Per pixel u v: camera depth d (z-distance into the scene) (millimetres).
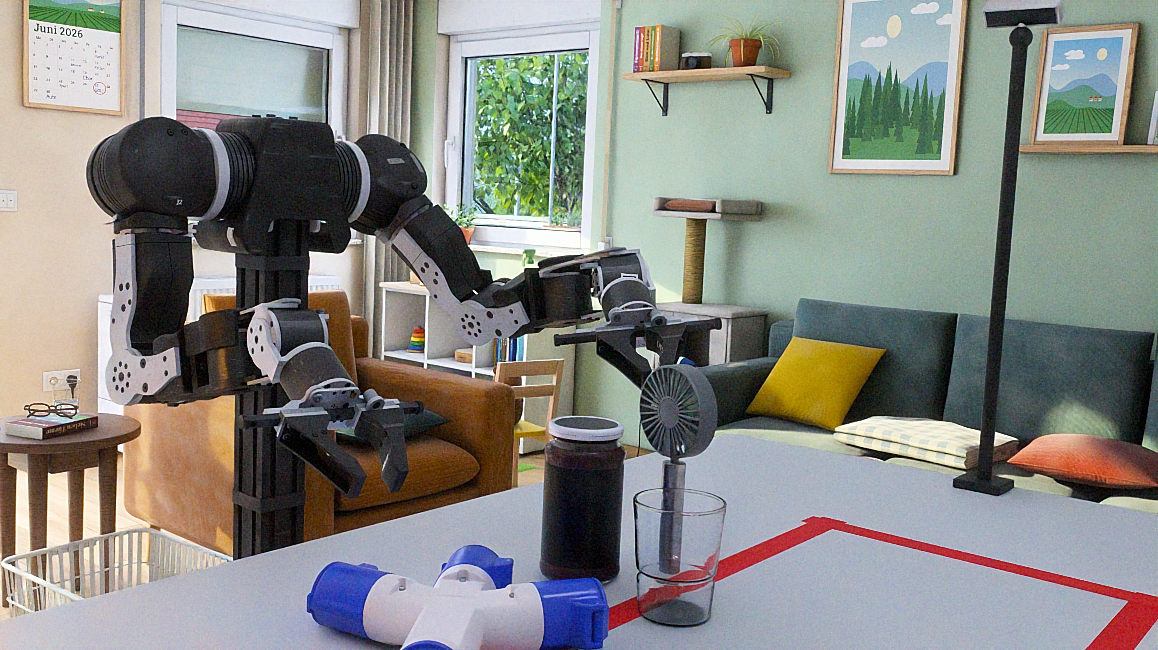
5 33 4324
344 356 3531
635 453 4970
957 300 3988
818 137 4315
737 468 1474
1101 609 992
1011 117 1372
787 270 4434
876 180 4167
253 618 885
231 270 5199
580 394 5181
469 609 808
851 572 1065
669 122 4773
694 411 983
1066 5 3696
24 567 3283
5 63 4335
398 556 1053
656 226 4846
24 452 2737
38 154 4467
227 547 2942
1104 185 3647
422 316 5728
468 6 5543
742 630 905
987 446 1413
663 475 1019
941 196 4007
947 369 3747
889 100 4107
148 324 1154
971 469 3183
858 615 951
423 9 5752
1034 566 1109
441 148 5803
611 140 4985
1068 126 3667
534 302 1304
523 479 4580
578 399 5191
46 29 4432
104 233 4710
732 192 4583
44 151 4484
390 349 5584
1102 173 3650
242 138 1228
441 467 3149
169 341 1090
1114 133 3574
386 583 837
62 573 2709
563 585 846
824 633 907
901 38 4065
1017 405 3497
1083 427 3369
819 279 4343
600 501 983
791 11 4364
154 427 3161
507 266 5449
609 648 857
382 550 1069
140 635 842
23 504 3918
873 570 1074
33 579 2477
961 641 902
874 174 4171
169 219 1148
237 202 1214
